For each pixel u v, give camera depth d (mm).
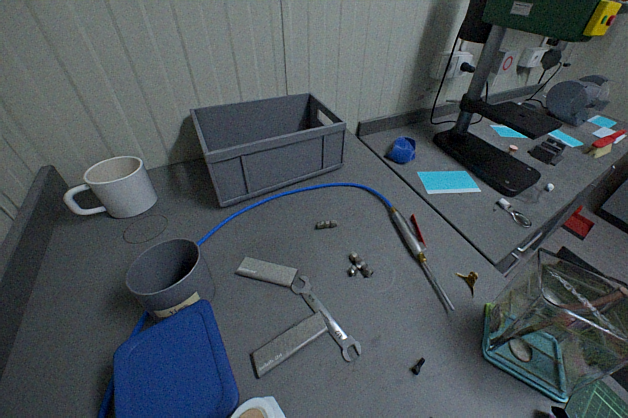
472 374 358
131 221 489
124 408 250
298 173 610
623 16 1902
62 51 437
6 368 307
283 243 490
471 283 470
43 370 309
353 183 642
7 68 413
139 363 280
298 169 604
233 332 364
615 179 2258
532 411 333
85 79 471
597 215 2013
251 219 526
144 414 250
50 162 504
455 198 729
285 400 313
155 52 506
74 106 481
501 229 654
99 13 438
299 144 567
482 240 617
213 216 521
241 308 390
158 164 618
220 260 447
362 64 801
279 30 614
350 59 767
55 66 441
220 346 299
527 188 810
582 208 2064
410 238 511
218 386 272
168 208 523
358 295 427
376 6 724
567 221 1911
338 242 506
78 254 426
